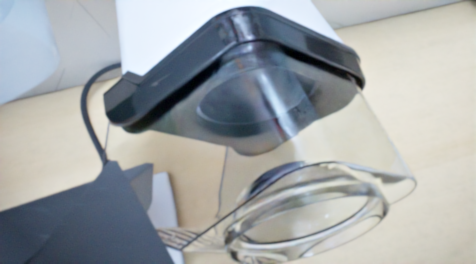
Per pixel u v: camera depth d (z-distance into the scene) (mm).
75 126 448
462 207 362
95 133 411
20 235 65
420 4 528
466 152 397
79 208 75
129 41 295
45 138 440
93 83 455
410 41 503
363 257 339
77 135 440
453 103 437
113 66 468
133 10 311
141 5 306
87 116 424
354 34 517
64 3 407
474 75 461
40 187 401
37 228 67
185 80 238
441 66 473
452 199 367
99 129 443
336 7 497
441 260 334
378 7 514
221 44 230
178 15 270
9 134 447
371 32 517
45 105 471
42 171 413
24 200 393
